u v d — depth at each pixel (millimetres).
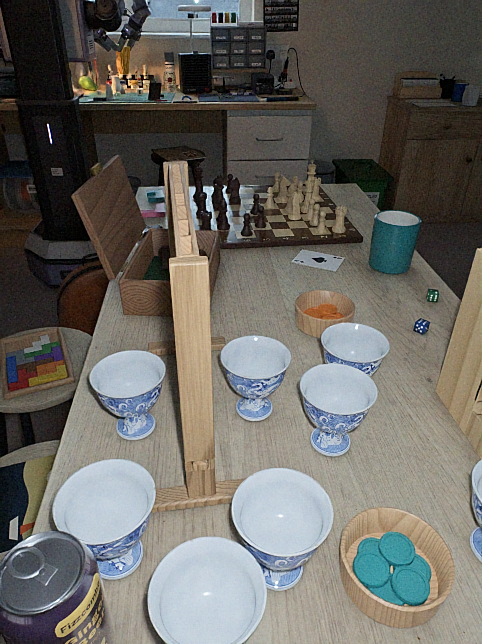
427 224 3120
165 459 531
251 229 1042
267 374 587
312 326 718
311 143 3154
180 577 362
